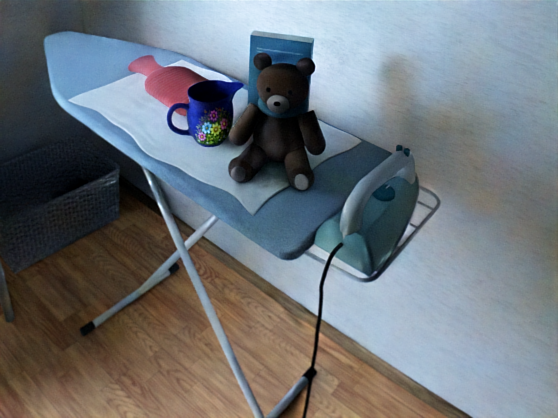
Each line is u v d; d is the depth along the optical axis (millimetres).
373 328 1571
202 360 1569
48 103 2131
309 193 1040
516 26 1116
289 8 1479
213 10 1668
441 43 1229
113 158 2282
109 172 2091
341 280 1604
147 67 1384
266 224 950
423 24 1245
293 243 913
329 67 1441
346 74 1412
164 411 1407
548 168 1141
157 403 1426
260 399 1472
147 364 1535
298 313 1744
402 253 1437
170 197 2074
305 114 1076
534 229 1191
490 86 1180
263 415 1392
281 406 1436
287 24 1496
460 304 1360
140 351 1572
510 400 1334
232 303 1779
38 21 2013
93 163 2164
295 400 1479
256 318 1732
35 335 1572
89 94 1303
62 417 1350
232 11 1617
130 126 1191
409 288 1451
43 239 1834
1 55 1923
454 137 1263
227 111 1129
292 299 1760
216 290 1823
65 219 2027
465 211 1290
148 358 1553
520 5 1101
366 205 937
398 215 950
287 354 1618
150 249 1965
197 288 1392
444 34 1219
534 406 1294
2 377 1427
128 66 1399
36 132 2116
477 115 1215
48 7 2033
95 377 1473
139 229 2054
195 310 1736
